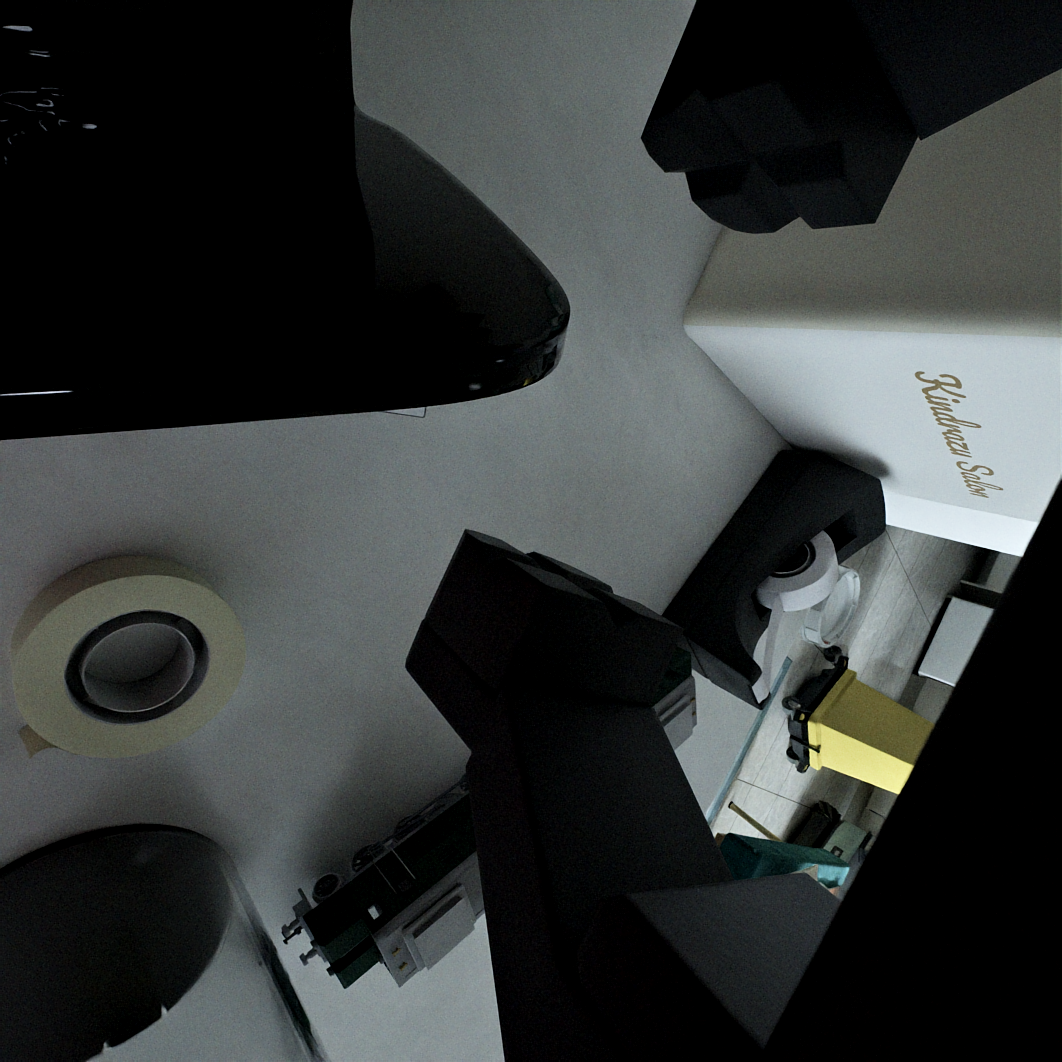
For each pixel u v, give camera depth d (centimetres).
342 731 24.6
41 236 7.4
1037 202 21.6
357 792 25.9
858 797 342.6
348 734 24.8
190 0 13.7
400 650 25.4
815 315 26.0
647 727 5.6
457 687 5.2
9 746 17.4
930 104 5.2
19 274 6.6
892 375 26.8
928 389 26.6
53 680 16.1
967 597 383.7
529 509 27.8
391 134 14.0
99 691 17.6
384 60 18.9
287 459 20.3
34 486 16.2
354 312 7.2
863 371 27.5
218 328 6.4
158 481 18.1
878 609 285.4
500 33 21.0
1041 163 21.9
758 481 39.7
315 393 6.2
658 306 29.6
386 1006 30.7
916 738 220.1
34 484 16.2
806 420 35.9
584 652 5.2
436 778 28.6
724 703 45.4
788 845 180.3
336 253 8.4
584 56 23.3
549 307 8.1
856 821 338.4
